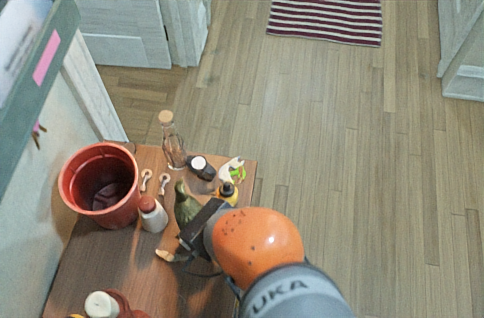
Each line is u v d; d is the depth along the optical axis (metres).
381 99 2.175
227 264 0.677
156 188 1.096
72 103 1.025
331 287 0.536
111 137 1.250
